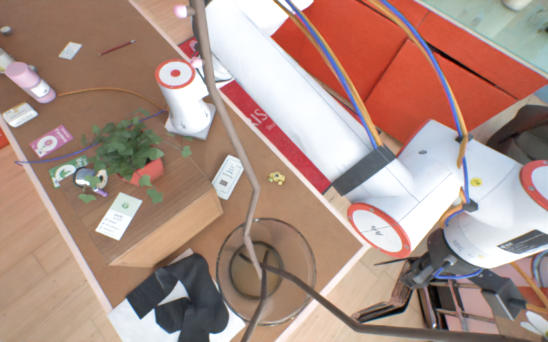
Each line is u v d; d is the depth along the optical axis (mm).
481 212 274
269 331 654
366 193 265
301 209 796
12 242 1506
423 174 264
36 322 1355
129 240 480
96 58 984
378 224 260
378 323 1478
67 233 714
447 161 271
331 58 263
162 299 662
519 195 244
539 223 235
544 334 126
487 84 1318
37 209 1595
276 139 1937
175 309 653
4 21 1027
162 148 565
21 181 1660
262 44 301
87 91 917
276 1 322
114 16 1088
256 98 320
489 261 305
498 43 1194
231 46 310
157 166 490
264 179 828
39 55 969
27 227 1547
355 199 279
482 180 264
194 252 719
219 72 704
